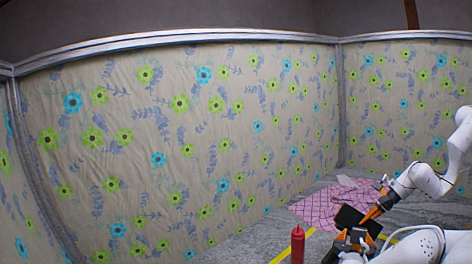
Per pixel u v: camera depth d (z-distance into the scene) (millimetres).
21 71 350
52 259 362
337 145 1398
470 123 387
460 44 615
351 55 1179
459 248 162
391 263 266
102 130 559
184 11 1220
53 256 378
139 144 636
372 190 1074
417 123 950
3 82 309
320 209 1023
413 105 947
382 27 1527
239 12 1475
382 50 1007
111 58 541
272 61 920
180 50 668
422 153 955
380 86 1085
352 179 1233
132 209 645
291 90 1022
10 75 313
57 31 782
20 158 378
